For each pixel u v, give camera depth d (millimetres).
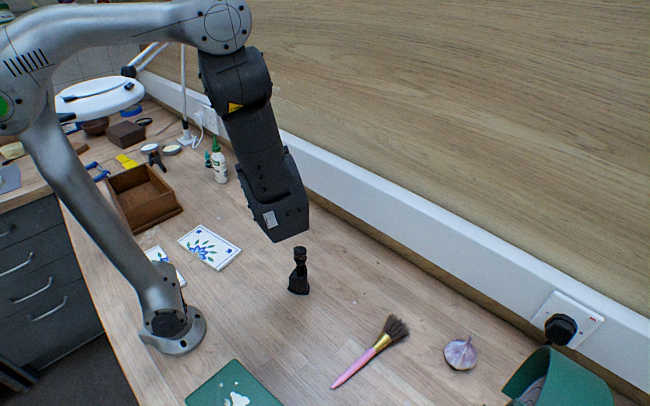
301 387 472
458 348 487
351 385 476
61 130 288
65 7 225
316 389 470
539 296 457
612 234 374
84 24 233
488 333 550
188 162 1032
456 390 465
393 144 605
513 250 491
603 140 342
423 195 604
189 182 933
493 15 376
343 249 728
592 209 384
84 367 1272
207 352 510
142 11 253
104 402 1160
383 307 602
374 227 745
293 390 467
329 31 590
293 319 575
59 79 1223
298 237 756
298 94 737
